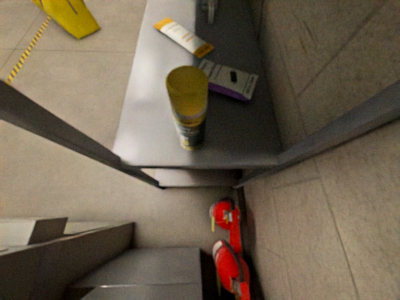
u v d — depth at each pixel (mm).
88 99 1079
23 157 901
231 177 749
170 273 446
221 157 372
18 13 1431
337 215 256
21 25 1366
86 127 993
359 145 222
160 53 508
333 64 264
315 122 305
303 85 339
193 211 820
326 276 278
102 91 1112
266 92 459
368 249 210
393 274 183
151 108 421
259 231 579
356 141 226
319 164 294
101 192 841
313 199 310
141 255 613
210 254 747
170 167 376
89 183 857
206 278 710
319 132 244
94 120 1015
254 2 634
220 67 445
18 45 1265
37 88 1101
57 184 849
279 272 438
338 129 211
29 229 319
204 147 381
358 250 223
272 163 371
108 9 1508
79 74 1167
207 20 589
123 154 366
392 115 162
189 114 230
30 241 315
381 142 195
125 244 690
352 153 232
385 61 191
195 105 214
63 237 391
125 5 1546
